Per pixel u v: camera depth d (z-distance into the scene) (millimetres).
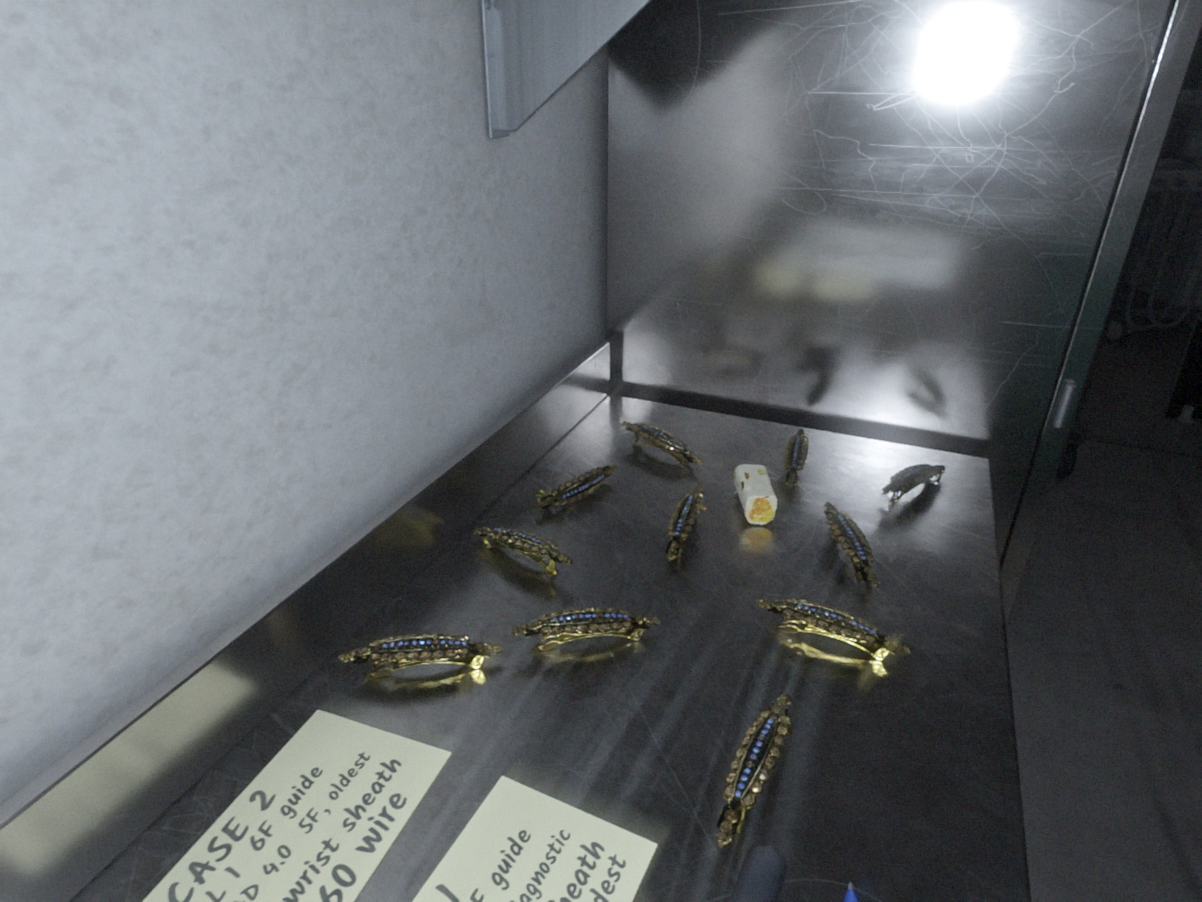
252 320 378
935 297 668
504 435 610
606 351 789
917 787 373
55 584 310
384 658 425
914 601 503
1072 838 1345
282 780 374
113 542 330
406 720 410
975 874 333
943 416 710
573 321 747
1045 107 579
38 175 276
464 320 561
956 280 655
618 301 792
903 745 396
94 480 317
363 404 471
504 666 447
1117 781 1453
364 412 473
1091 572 2057
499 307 606
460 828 352
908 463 679
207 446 367
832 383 738
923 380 703
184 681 355
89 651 329
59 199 284
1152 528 2256
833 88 630
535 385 693
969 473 663
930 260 657
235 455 384
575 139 677
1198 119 3535
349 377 454
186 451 356
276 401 403
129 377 323
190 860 336
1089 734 1556
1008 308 649
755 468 613
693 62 664
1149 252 3587
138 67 302
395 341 489
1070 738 1546
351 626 467
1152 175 572
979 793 370
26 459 290
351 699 423
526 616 488
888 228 659
